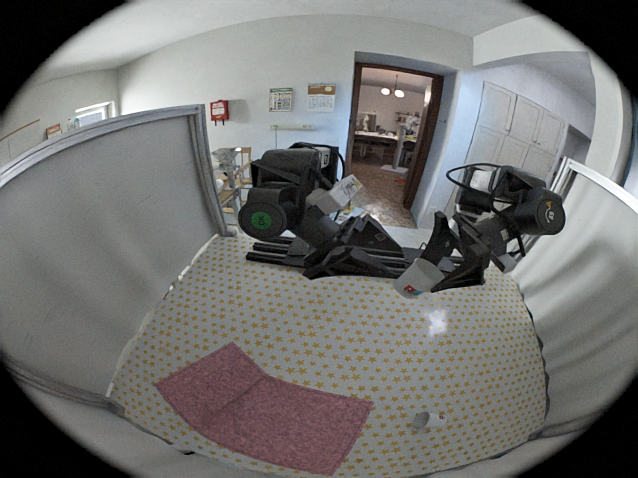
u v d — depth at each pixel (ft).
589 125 2.604
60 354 0.498
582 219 1.267
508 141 4.736
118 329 1.278
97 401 0.505
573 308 1.157
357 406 1.175
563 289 1.437
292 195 0.857
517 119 4.054
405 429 0.929
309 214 0.977
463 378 1.312
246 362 1.484
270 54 3.811
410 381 1.368
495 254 0.983
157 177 1.684
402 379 1.393
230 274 2.384
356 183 0.933
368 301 2.168
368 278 2.454
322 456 0.711
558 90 2.344
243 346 1.633
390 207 9.166
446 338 1.737
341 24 2.817
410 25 2.475
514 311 1.932
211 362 1.428
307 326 1.882
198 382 1.224
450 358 1.531
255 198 0.732
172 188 1.969
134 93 4.357
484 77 3.337
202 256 2.606
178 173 1.983
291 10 2.174
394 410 1.122
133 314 1.534
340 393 1.297
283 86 4.698
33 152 0.297
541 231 0.562
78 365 0.626
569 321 1.160
